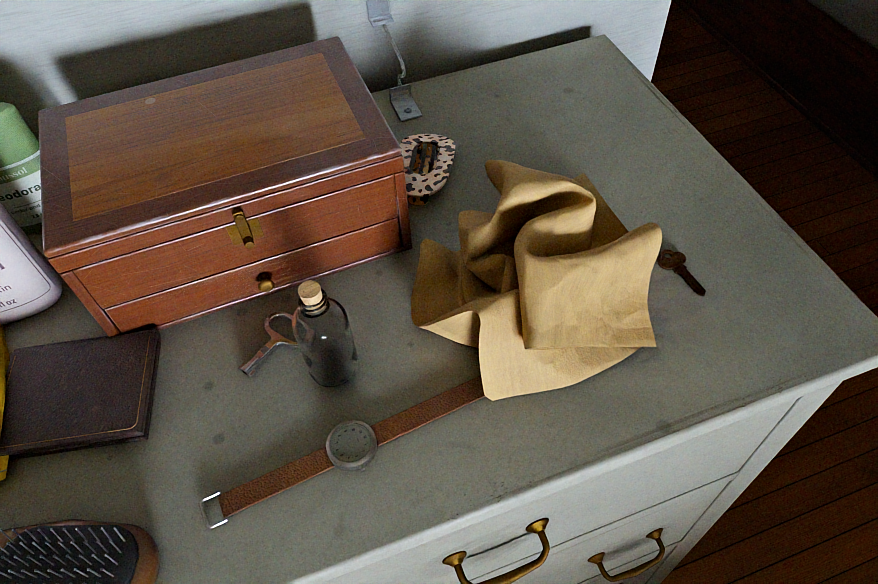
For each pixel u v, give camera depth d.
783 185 1.821
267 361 0.522
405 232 0.568
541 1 0.756
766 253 0.570
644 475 0.569
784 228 0.587
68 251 0.452
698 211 0.603
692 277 0.553
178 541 0.439
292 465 0.465
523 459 0.465
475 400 0.491
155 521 0.448
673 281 0.555
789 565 1.222
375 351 0.524
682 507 0.722
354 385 0.506
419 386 0.503
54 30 0.598
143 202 0.471
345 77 0.553
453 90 0.727
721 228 0.589
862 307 0.532
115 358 0.512
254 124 0.519
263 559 0.430
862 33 1.762
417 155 0.657
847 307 0.533
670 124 0.679
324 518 0.445
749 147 1.920
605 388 0.496
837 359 0.504
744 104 2.040
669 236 0.586
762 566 1.223
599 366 0.499
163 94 0.548
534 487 0.452
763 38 2.069
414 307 0.542
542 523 0.556
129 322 0.523
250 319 0.548
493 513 0.449
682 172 0.635
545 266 0.451
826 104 1.918
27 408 0.488
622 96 0.710
